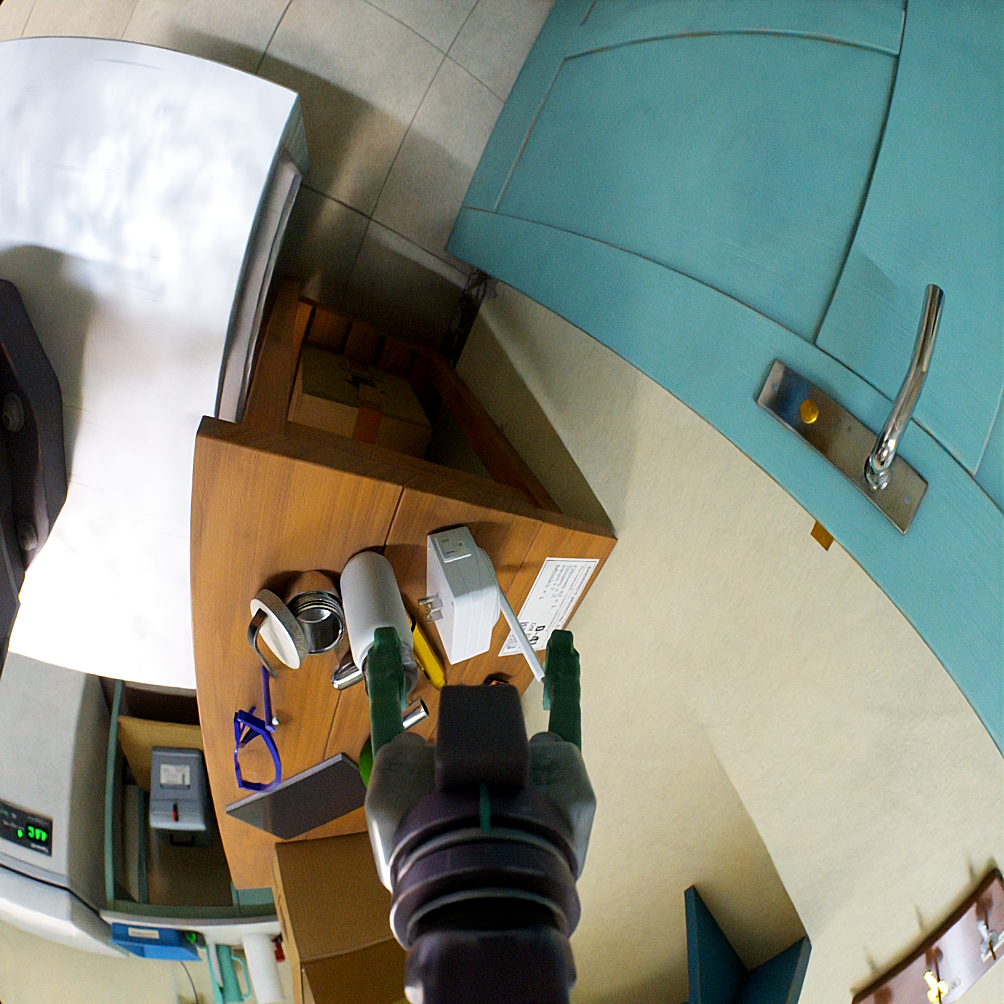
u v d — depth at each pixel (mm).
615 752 483
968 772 144
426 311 986
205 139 149
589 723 525
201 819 869
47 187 74
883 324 208
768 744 333
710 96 344
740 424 320
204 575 237
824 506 252
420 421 731
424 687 460
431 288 960
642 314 419
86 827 455
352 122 643
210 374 231
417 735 156
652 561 489
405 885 85
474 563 323
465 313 980
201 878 934
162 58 95
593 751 511
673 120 393
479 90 731
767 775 325
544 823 102
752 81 294
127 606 255
